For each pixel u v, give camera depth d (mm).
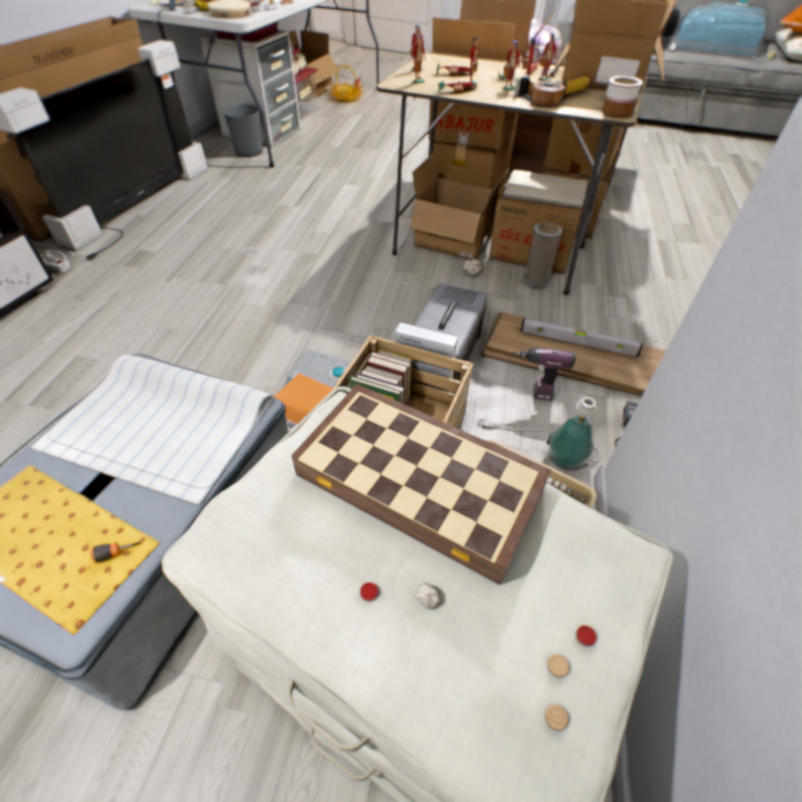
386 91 1934
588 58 1883
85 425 1344
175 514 1173
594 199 2361
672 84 3434
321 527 864
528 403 1826
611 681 708
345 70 4526
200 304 2205
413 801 942
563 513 879
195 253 2481
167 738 1135
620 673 713
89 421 1354
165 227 2646
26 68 2261
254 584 792
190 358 1972
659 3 1700
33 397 1825
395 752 677
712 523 862
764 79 3220
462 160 2610
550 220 2236
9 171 2312
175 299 2227
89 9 2606
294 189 2956
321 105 3915
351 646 736
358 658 725
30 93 2103
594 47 1855
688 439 1006
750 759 673
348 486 844
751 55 3274
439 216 2353
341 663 721
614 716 686
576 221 2198
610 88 1696
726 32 3251
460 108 2433
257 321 2130
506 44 2183
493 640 745
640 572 814
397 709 683
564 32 3445
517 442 1705
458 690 700
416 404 1791
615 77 1716
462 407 1683
